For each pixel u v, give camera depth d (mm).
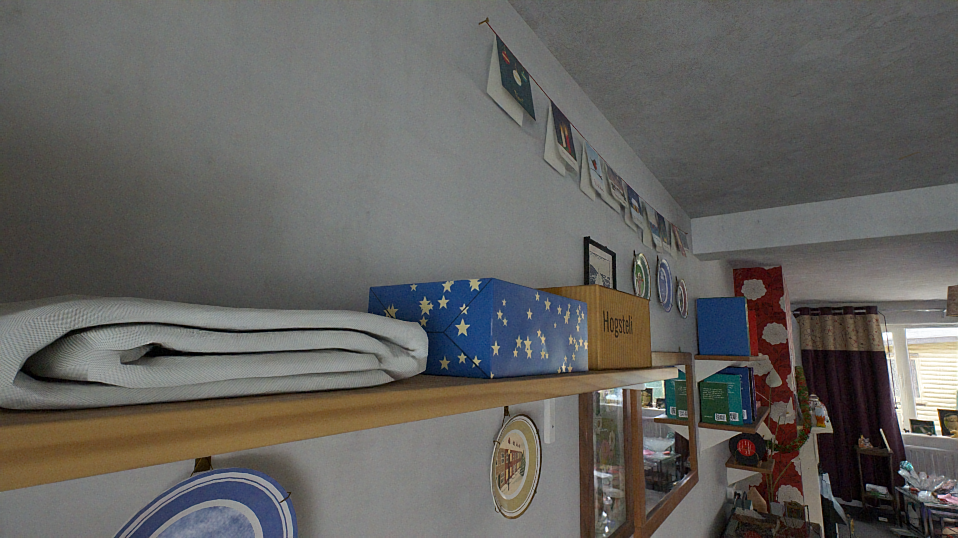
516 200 850
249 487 390
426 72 662
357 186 540
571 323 549
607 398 1122
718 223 2200
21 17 312
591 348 625
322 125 506
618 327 674
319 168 498
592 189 1156
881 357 5303
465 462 665
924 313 5259
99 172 339
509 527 746
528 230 880
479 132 765
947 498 4348
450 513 630
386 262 568
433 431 614
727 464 2540
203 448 183
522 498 749
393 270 577
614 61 1060
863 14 900
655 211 1710
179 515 352
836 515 3460
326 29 521
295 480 447
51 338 166
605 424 1097
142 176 362
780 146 1471
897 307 5400
